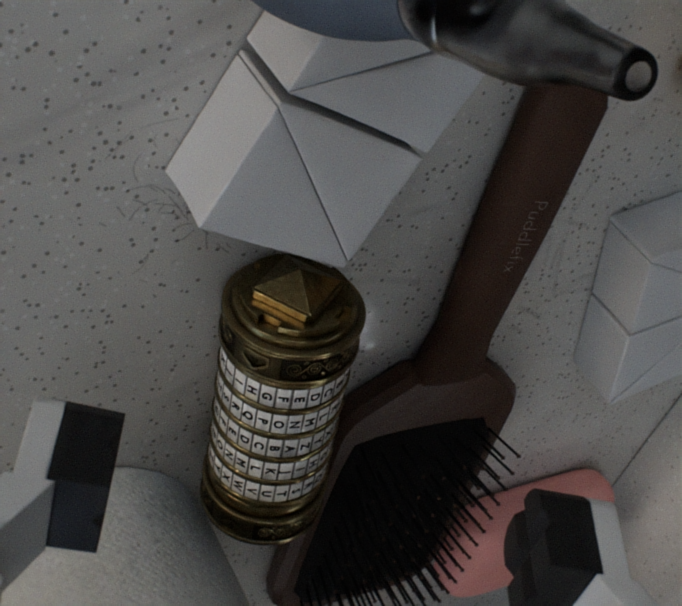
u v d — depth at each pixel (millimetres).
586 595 183
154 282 307
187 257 306
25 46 242
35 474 164
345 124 268
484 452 433
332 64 252
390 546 424
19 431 321
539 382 441
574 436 487
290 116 257
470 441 415
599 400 475
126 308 308
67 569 315
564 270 397
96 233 285
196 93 271
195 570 335
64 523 172
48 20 240
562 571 181
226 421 322
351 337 302
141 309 311
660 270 379
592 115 324
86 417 174
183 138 278
